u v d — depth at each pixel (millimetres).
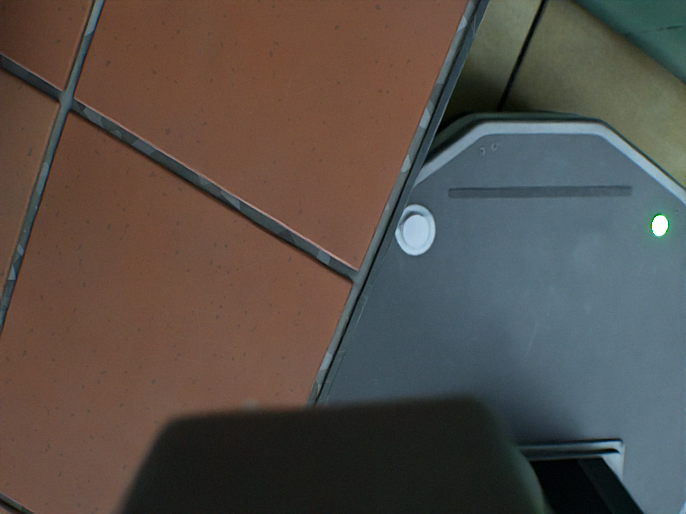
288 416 58
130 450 308
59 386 302
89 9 275
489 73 1016
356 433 54
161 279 295
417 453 50
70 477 310
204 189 291
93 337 299
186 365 302
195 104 282
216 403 306
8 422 305
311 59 280
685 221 801
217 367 303
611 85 1023
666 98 1028
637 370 832
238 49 279
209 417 58
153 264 294
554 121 778
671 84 1025
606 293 813
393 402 59
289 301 298
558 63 1016
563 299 813
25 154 284
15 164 285
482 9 279
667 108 1031
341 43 280
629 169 788
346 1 277
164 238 292
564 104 1027
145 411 305
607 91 1025
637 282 812
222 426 57
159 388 304
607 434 846
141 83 280
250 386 305
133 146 287
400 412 57
